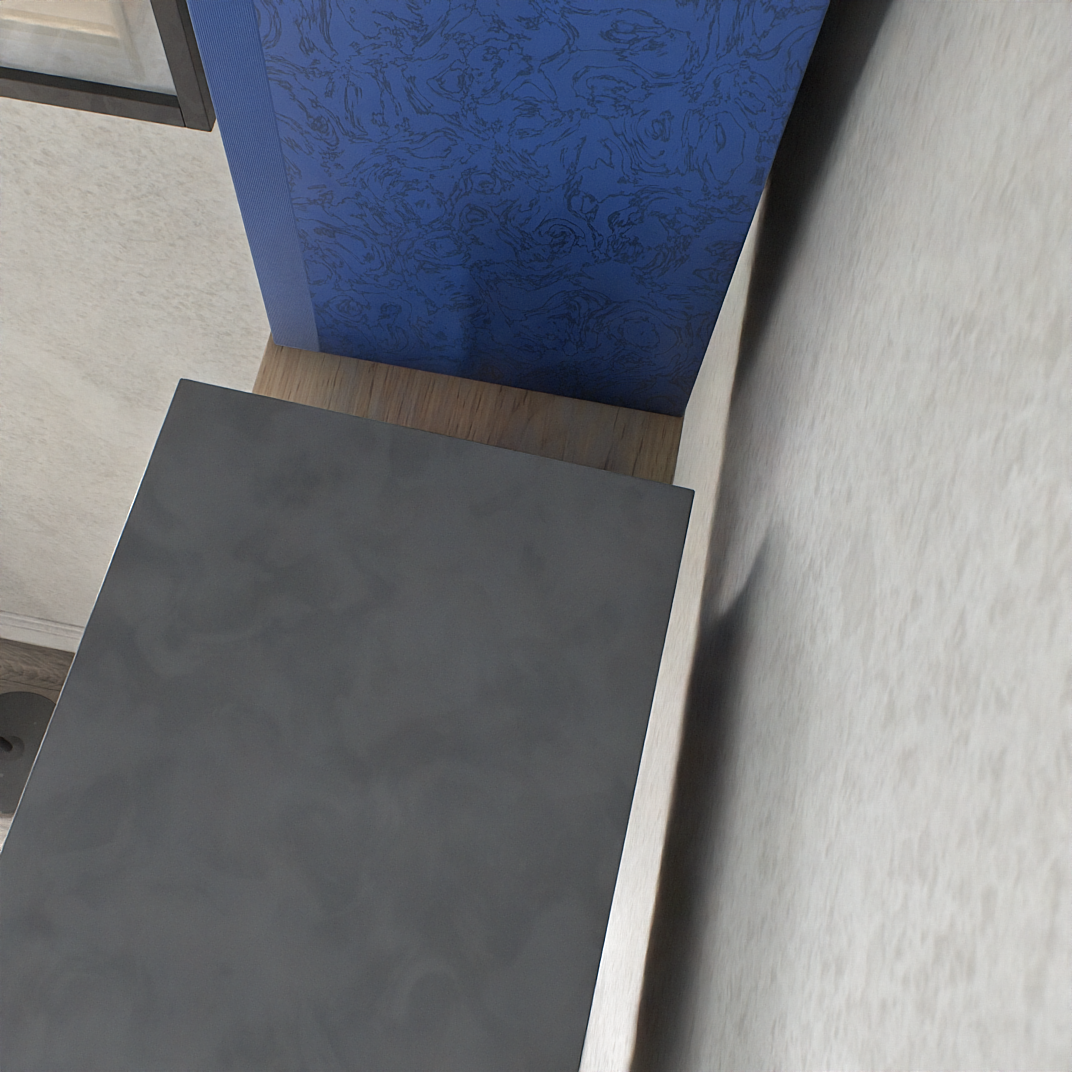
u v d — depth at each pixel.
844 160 0.450
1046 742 0.178
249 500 0.455
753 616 0.450
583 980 0.394
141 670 0.431
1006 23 0.274
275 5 0.434
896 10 0.407
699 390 0.857
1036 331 0.216
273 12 0.438
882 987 0.228
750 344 0.621
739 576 0.503
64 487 1.733
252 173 0.524
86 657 0.433
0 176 1.071
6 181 1.076
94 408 1.470
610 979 0.678
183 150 0.986
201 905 0.403
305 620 0.438
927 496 0.262
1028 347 0.218
